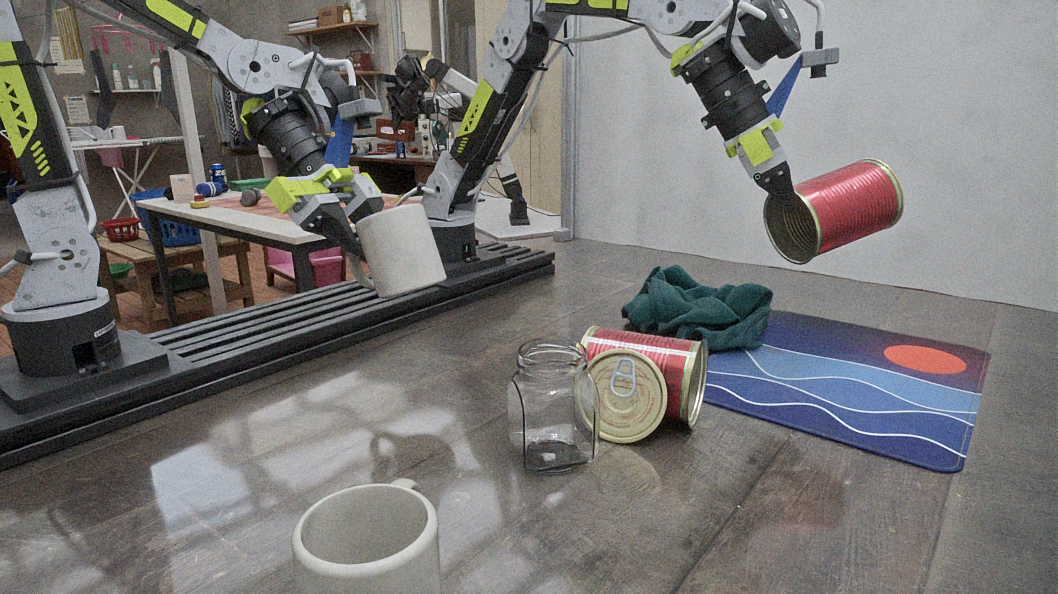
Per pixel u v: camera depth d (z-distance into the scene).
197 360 0.709
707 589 0.416
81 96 5.085
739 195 1.198
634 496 0.516
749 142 0.607
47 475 0.556
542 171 3.425
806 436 0.601
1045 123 0.882
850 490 0.517
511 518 0.492
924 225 1.018
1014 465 0.545
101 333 0.638
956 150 0.963
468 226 1.022
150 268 2.910
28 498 0.523
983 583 0.414
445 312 0.971
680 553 0.450
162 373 0.655
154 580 0.431
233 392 0.714
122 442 0.610
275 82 0.672
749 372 0.737
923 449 0.570
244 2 5.641
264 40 5.585
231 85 0.671
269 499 0.520
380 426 0.635
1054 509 0.485
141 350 0.678
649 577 0.428
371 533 0.392
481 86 0.873
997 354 0.779
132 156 5.469
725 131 0.680
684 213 1.289
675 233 1.312
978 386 0.690
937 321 0.896
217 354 0.726
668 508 0.500
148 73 5.435
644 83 1.274
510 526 0.483
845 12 1.013
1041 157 0.895
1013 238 0.941
